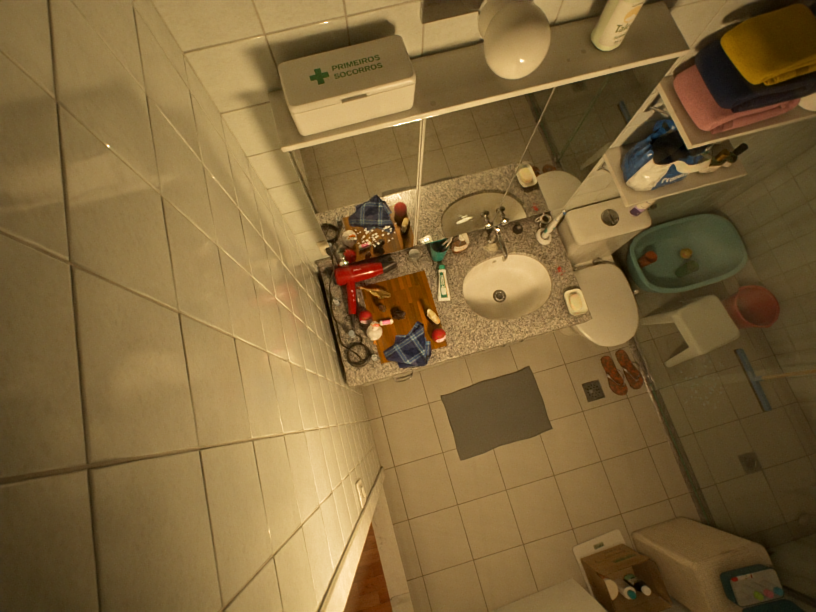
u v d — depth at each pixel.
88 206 0.350
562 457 2.448
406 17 0.786
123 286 0.372
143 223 0.434
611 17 0.815
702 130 1.140
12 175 0.277
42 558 0.226
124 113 0.457
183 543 0.355
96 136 0.393
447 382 2.558
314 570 0.688
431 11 0.779
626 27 0.831
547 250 1.847
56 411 0.261
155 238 0.451
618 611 2.065
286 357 0.886
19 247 0.267
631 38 0.889
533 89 0.866
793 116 1.150
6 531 0.211
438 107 0.848
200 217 0.602
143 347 0.374
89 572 0.254
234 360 0.585
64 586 0.235
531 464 2.440
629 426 2.490
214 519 0.416
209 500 0.416
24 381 0.245
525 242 1.857
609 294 2.217
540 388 2.547
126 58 0.499
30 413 0.243
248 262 0.790
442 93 0.856
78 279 0.314
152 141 0.509
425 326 1.763
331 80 0.763
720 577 1.805
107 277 0.350
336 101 0.762
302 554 0.650
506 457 2.449
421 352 1.713
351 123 0.832
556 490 2.404
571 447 2.462
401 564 2.313
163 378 0.393
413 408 2.520
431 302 1.789
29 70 0.322
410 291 1.801
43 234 0.290
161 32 0.649
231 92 0.839
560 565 2.309
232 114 0.892
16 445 0.229
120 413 0.320
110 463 0.298
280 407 0.745
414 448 2.464
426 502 2.391
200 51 0.739
